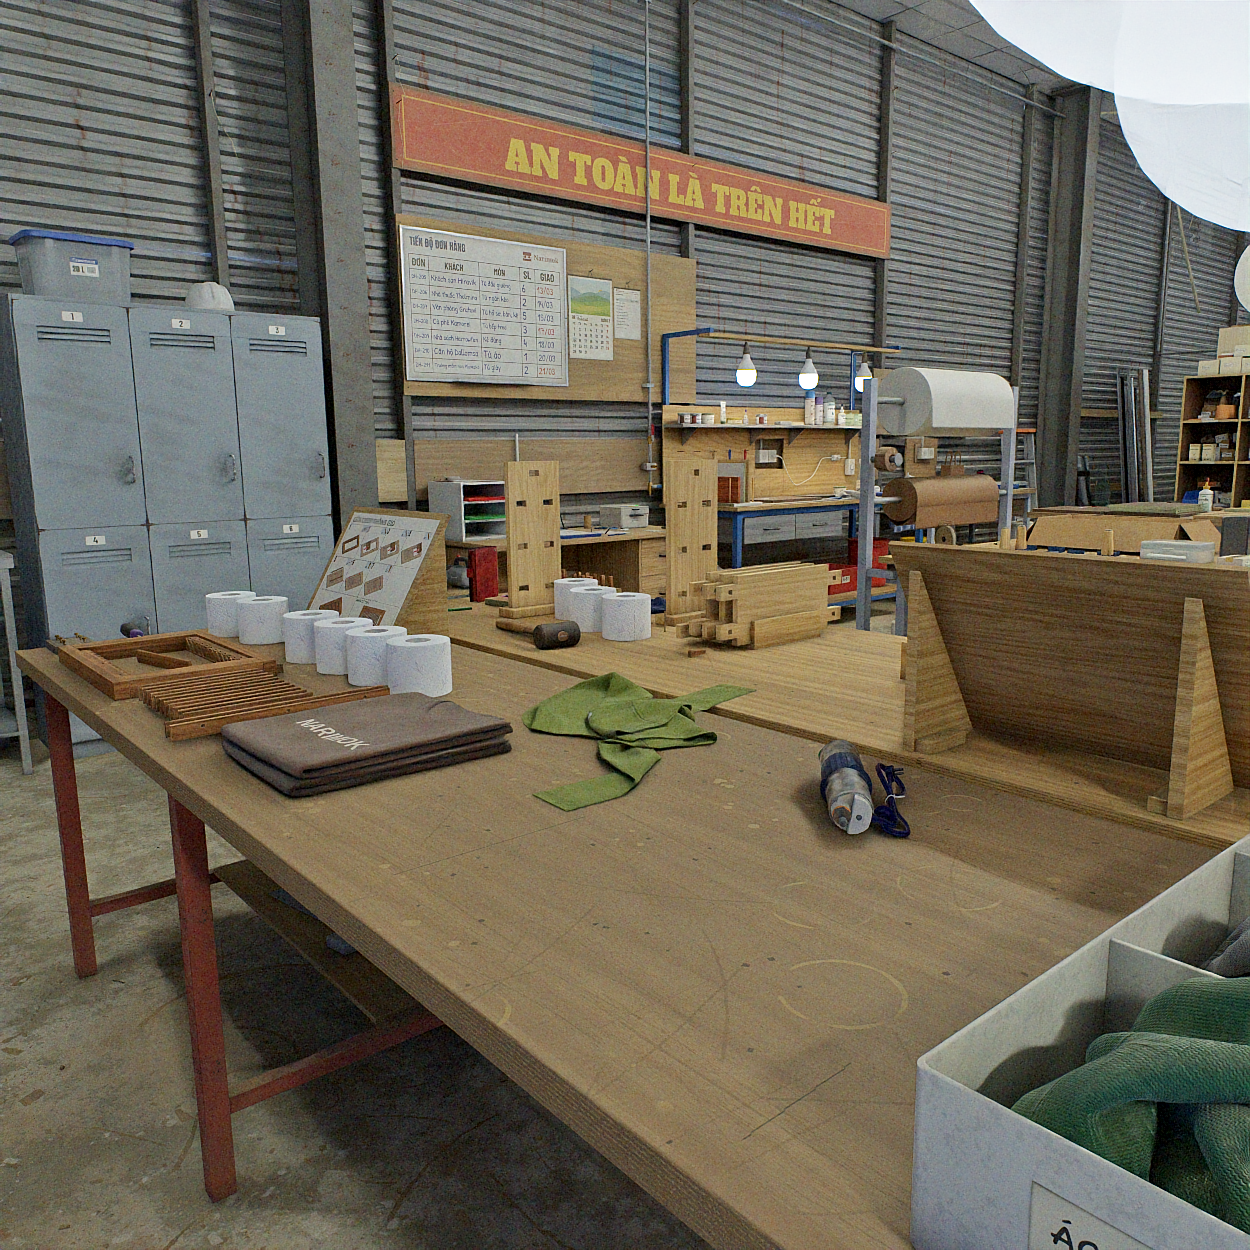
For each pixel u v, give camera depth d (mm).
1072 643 1302
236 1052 2055
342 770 1290
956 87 8150
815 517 6458
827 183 7280
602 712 1579
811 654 2104
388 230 5158
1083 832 1123
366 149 5067
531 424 5901
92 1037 2114
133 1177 1703
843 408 7712
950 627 1438
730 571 2217
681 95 6291
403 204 5231
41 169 4185
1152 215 10605
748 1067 704
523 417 5876
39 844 3167
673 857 1067
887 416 3973
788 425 6846
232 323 4213
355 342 4721
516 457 5720
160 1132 1815
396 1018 1872
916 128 7870
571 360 5904
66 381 3847
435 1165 1724
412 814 1201
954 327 8569
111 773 3865
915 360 8264
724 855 1070
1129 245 10408
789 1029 749
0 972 2384
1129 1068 489
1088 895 966
